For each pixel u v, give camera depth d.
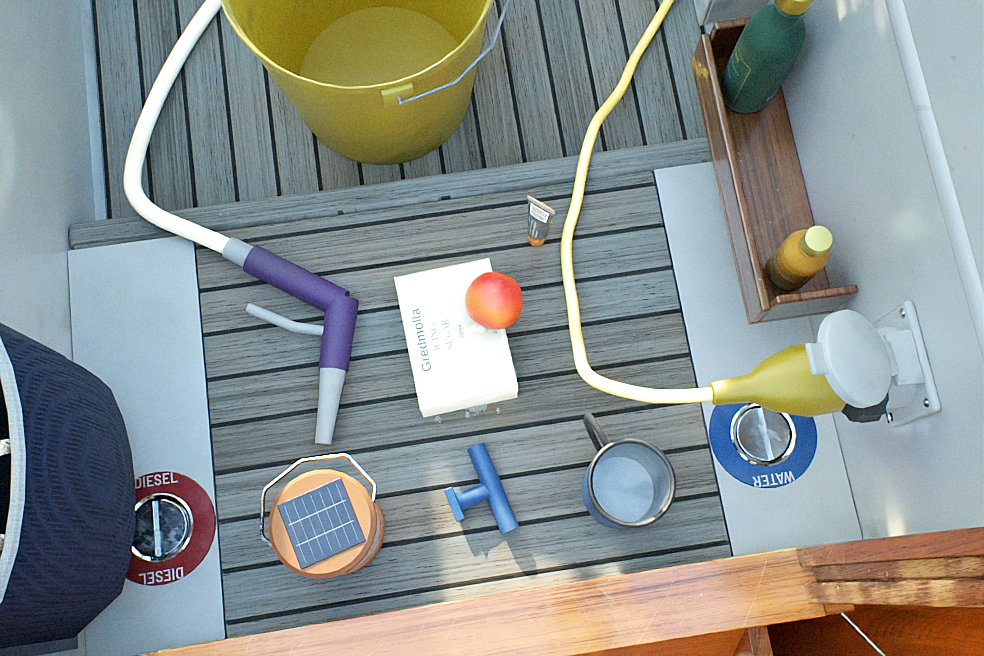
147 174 1.198
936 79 0.730
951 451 0.811
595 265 1.091
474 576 1.010
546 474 1.036
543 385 1.059
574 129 1.217
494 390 1.008
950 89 0.713
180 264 1.088
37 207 1.031
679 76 1.235
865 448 0.983
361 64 1.231
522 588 1.008
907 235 0.830
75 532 0.818
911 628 1.132
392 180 1.199
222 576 1.010
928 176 0.782
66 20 1.205
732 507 1.029
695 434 1.047
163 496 1.025
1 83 0.992
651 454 0.968
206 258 1.089
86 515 0.834
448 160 1.206
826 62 0.942
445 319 1.024
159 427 1.044
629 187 1.114
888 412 0.898
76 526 0.819
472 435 1.045
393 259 1.091
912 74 0.761
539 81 1.232
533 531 1.022
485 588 1.008
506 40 1.245
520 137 1.214
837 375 0.762
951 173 0.727
